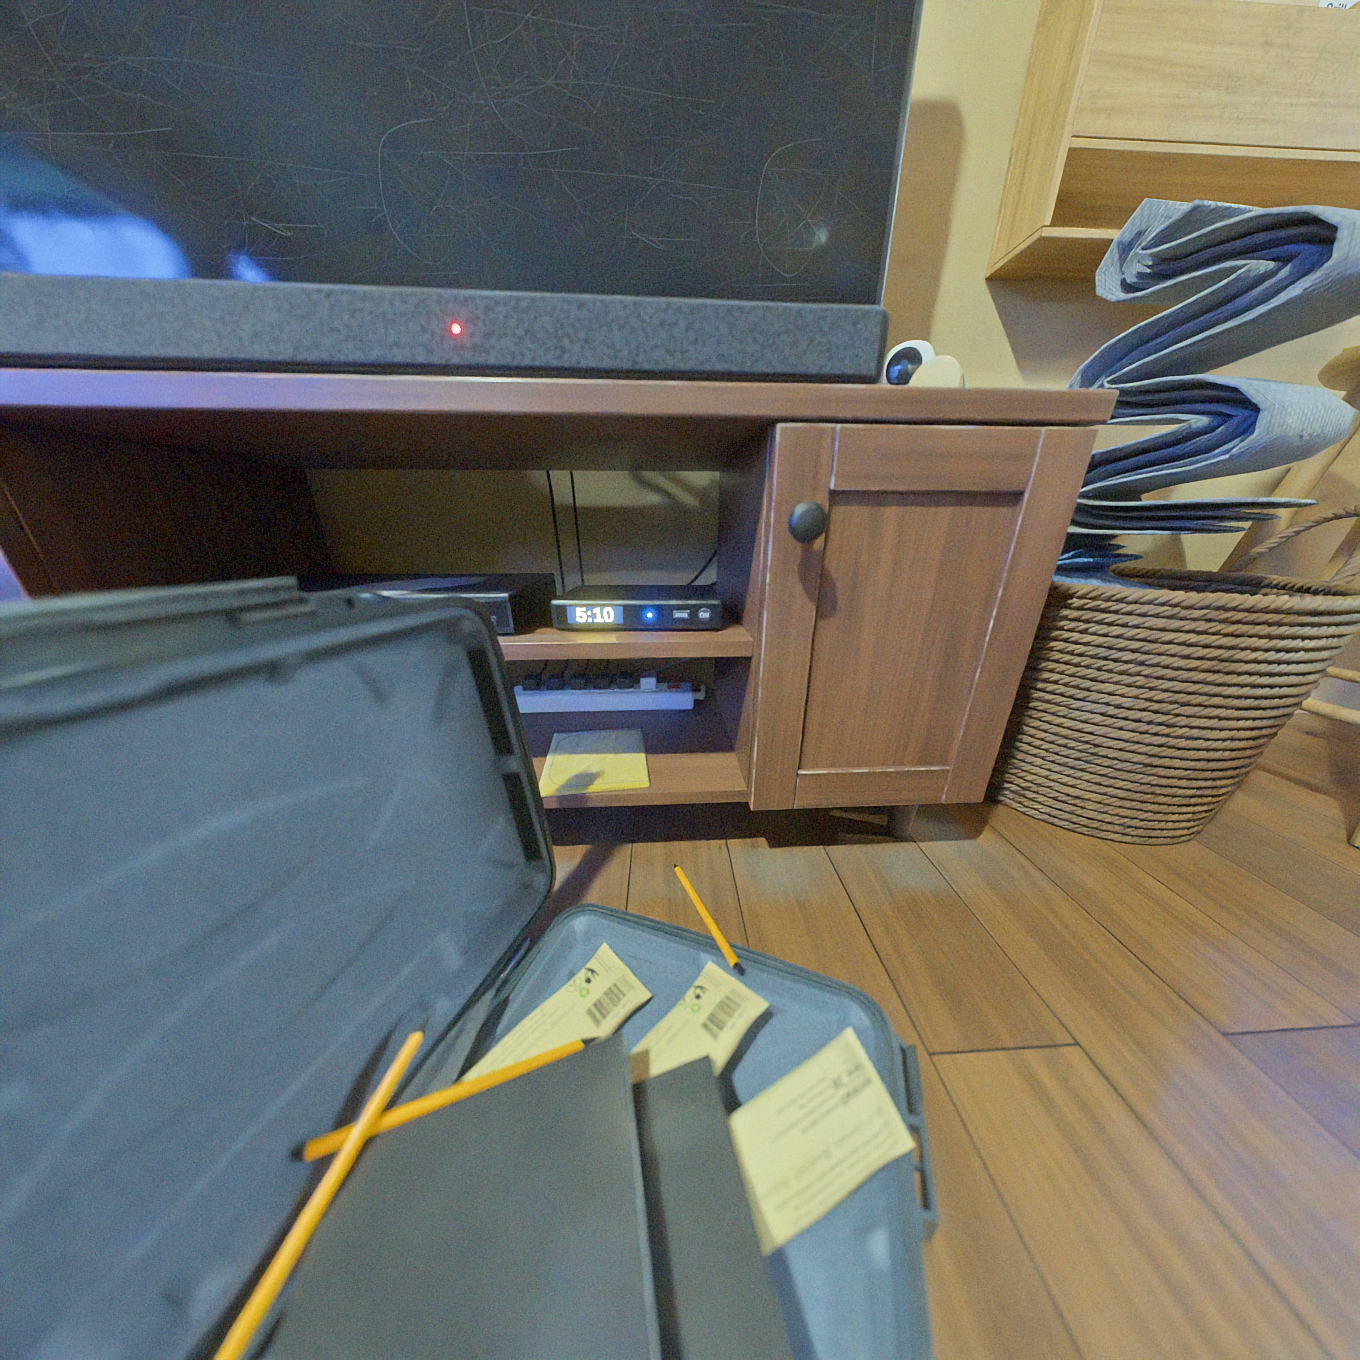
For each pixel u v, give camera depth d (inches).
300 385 12.04
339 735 10.19
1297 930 17.03
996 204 23.45
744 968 14.67
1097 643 19.09
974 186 23.12
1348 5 20.43
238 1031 8.40
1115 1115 11.67
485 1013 12.46
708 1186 8.91
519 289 17.89
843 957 15.95
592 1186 8.27
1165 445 20.34
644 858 20.71
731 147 16.66
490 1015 13.13
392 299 11.76
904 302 24.84
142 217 16.44
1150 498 29.77
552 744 22.58
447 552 28.47
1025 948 16.30
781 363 12.99
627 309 12.22
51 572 14.21
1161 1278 9.14
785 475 13.65
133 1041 7.25
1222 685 17.76
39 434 13.99
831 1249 9.36
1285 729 33.94
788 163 16.92
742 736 19.71
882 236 17.93
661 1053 11.62
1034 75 21.13
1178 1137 11.25
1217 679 17.56
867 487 13.94
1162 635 17.66
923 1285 8.43
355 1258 8.02
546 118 16.08
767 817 23.64
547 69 15.62
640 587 21.13
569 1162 8.64
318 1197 8.66
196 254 16.92
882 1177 9.90
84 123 15.45
